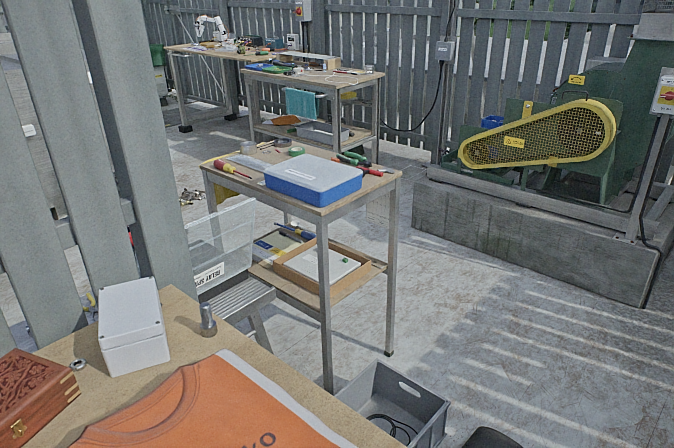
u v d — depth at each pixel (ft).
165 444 2.038
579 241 7.404
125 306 2.764
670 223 7.445
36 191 2.641
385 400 5.718
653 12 7.152
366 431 2.303
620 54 8.932
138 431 2.123
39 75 2.487
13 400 2.268
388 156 13.219
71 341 2.918
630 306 7.231
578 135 6.960
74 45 2.567
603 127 6.740
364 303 7.444
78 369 2.688
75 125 2.690
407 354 6.442
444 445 5.206
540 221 7.713
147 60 2.884
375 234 9.365
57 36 2.496
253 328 5.124
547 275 8.000
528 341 6.611
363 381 5.469
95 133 2.784
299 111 10.465
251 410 2.192
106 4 2.625
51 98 2.560
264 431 2.090
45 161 8.563
